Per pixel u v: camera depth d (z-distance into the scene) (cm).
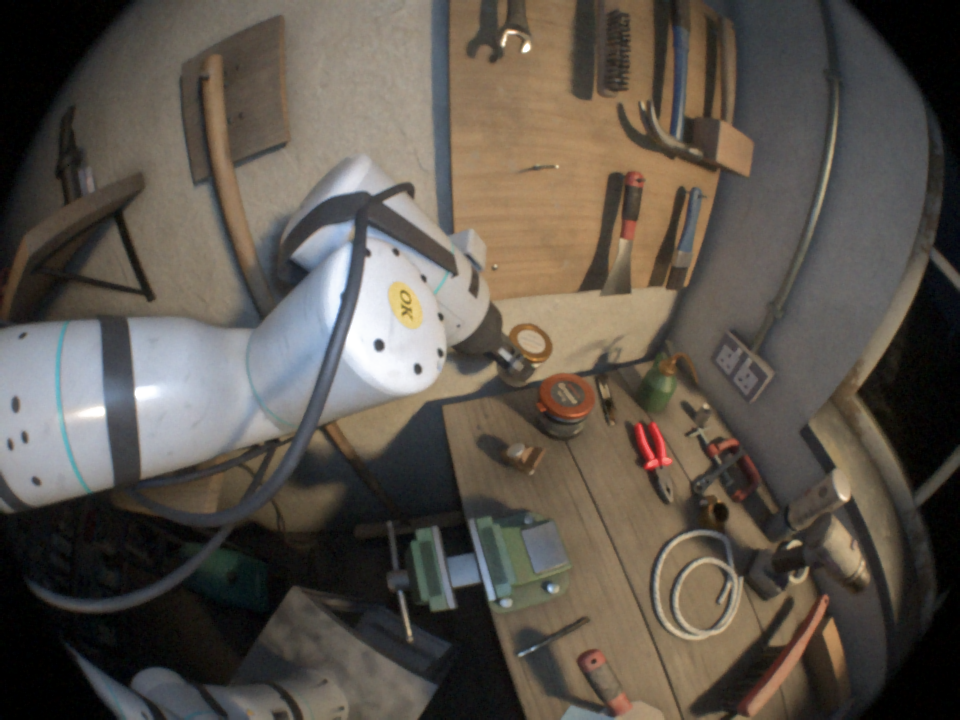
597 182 36.7
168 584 5.1
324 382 10.7
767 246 35.6
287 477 9.7
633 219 37.4
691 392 61.5
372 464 78.2
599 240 44.1
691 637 22.6
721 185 41.1
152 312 28.6
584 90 25.9
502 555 26.9
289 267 17.6
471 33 18.4
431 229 21.2
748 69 18.1
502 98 25.9
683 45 16.3
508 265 43.8
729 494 40.9
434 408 67.7
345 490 86.1
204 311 34.4
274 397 15.3
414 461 82.0
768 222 33.4
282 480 9.6
